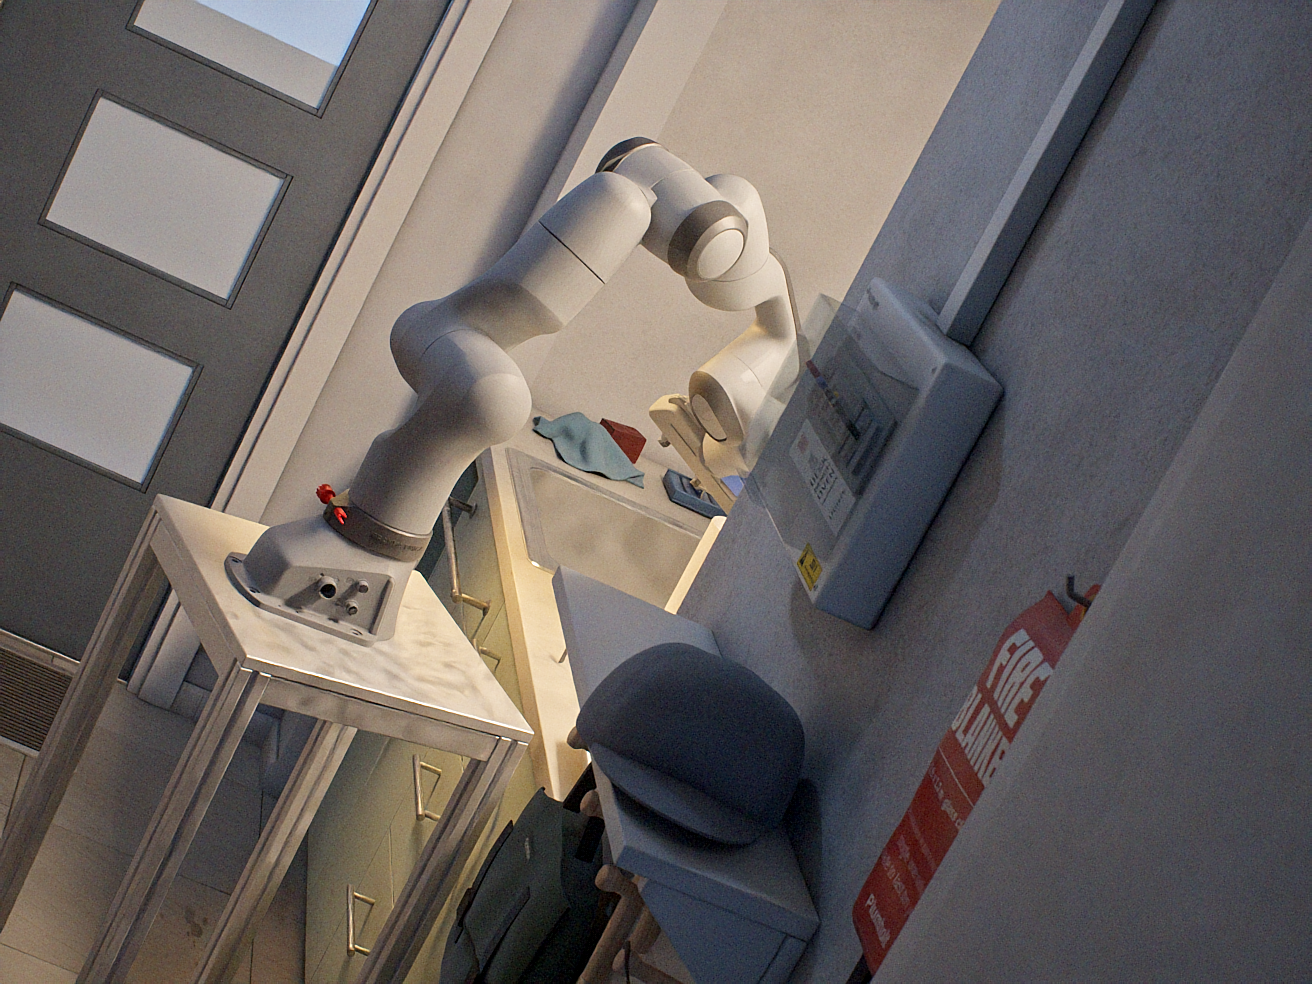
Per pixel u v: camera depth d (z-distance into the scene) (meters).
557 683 3.245
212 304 4.642
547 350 4.517
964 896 1.401
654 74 4.381
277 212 4.603
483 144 4.586
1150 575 1.354
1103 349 1.884
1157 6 2.074
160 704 4.838
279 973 4.103
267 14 4.502
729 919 1.917
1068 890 1.288
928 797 1.754
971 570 1.945
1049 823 1.341
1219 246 1.764
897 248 2.468
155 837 2.840
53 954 3.806
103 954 2.872
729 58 4.388
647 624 2.421
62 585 4.780
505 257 2.949
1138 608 1.351
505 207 4.629
